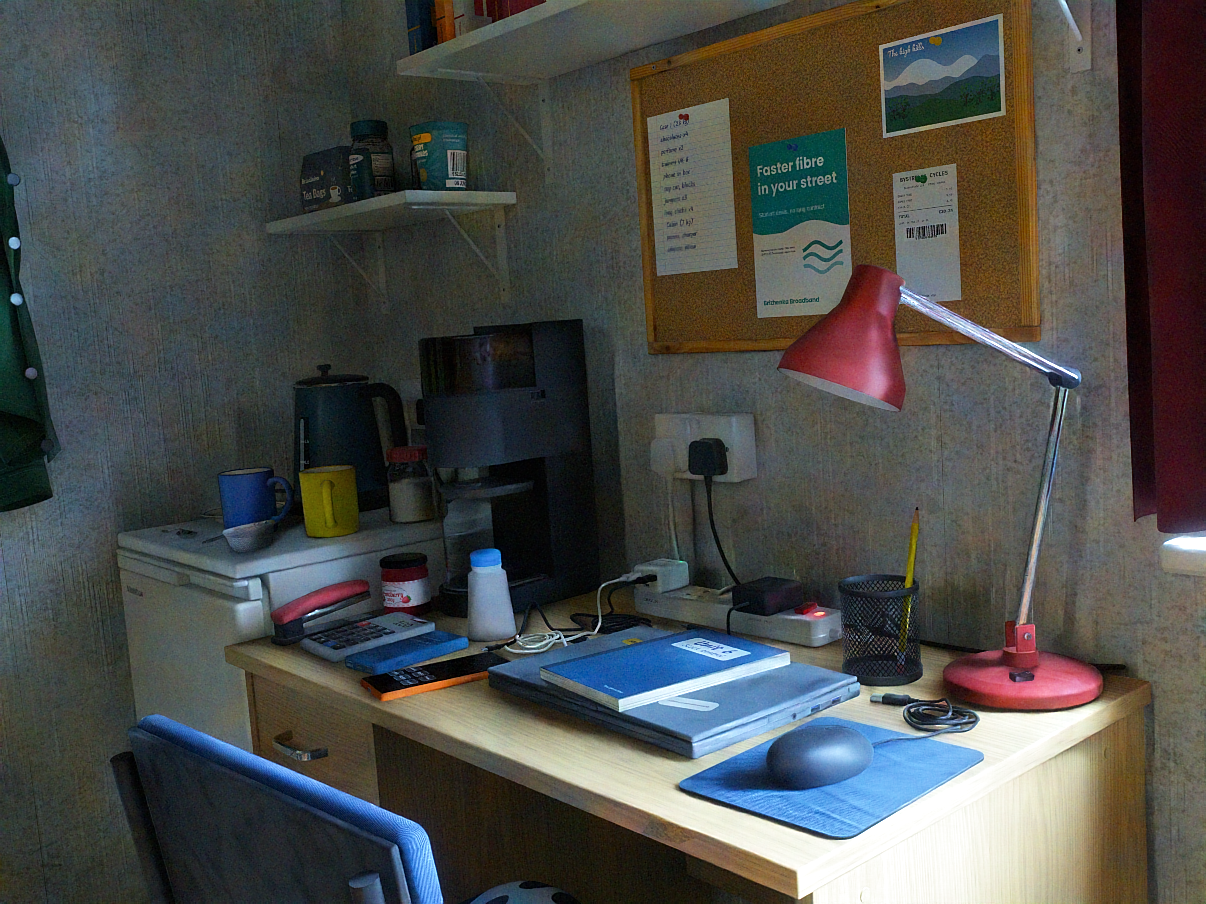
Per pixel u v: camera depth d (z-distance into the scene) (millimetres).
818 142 1405
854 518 1448
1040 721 1085
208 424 2059
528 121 1823
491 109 1889
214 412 2065
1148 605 1186
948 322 1141
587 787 1006
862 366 1056
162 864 1033
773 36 1429
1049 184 1209
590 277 1760
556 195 1795
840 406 1443
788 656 1229
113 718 1974
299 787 851
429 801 1377
